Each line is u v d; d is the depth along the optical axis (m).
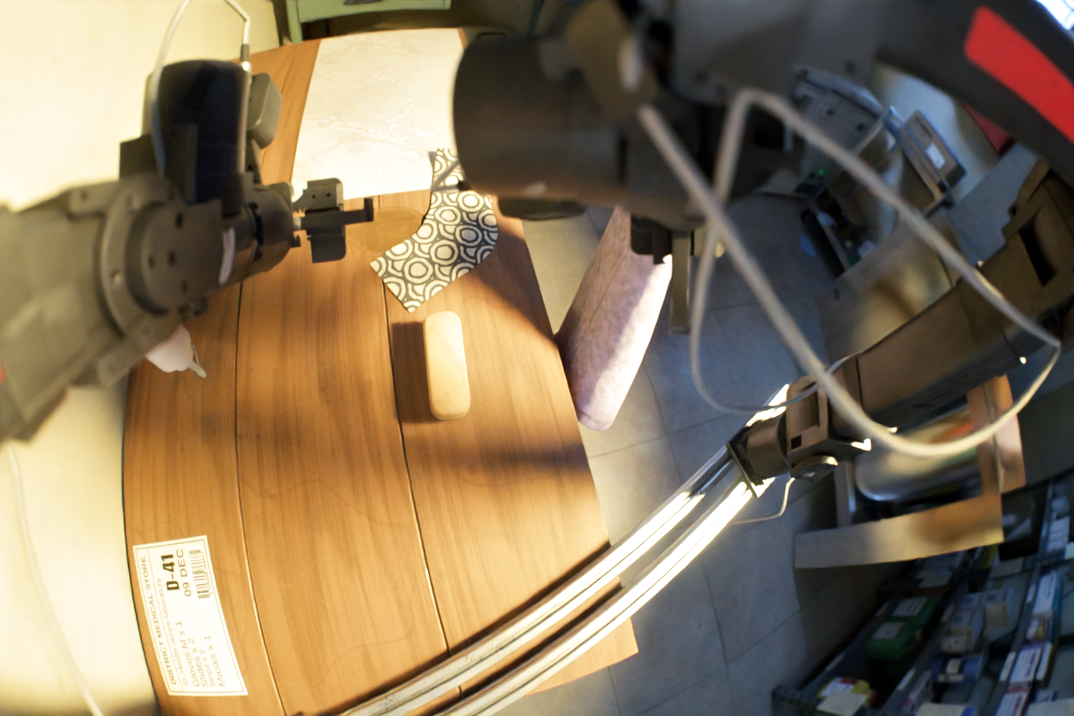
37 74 0.096
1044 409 0.788
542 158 0.121
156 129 0.101
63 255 0.054
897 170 1.525
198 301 0.152
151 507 0.256
